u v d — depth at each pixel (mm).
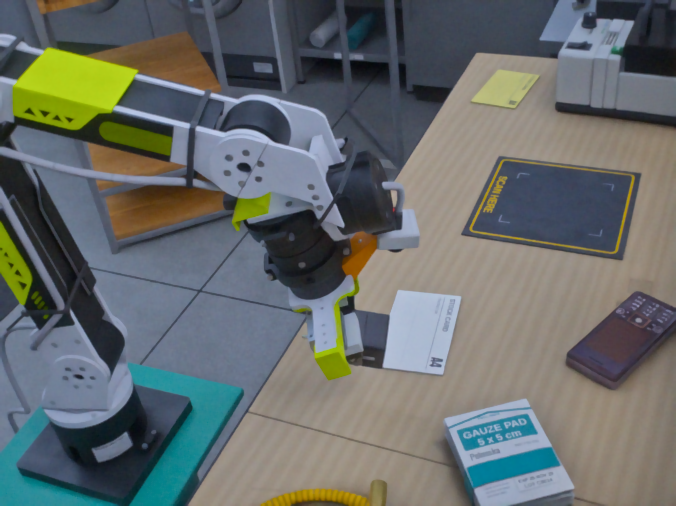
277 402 832
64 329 741
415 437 777
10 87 587
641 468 721
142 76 637
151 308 2330
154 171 2463
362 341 762
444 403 807
